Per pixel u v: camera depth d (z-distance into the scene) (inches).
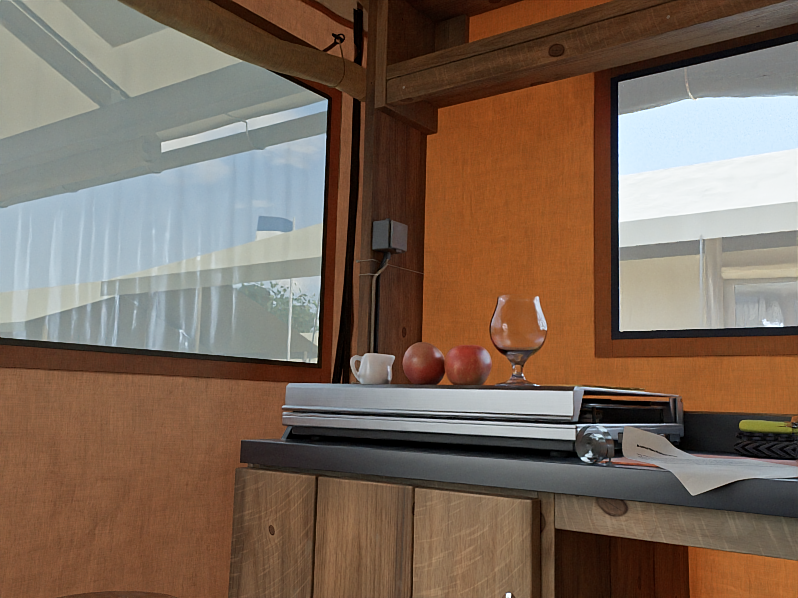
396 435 52.89
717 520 38.19
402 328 75.23
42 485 57.24
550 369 72.71
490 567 43.50
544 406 46.22
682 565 59.63
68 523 58.90
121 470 62.17
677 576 58.58
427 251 82.46
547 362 72.90
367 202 72.71
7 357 55.77
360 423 54.00
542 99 76.94
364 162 73.49
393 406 52.59
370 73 74.35
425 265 82.38
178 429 67.19
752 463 44.36
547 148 75.92
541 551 43.21
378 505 48.40
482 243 79.08
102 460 61.13
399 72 72.18
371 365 57.67
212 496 69.23
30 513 56.47
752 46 65.70
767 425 52.72
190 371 68.32
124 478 62.32
